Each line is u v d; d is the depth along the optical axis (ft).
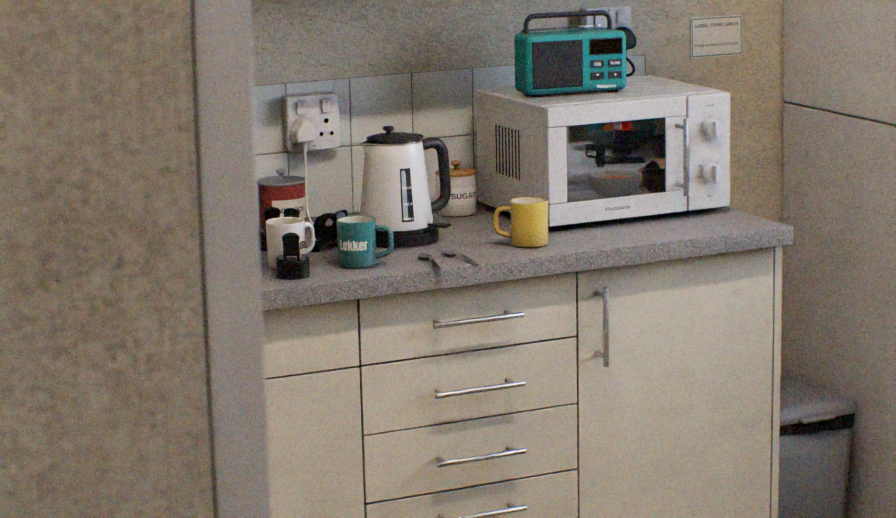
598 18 16.490
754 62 17.332
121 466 3.374
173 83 3.301
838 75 16.683
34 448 3.307
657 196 15.502
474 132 16.364
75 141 3.250
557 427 14.855
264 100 15.597
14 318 3.257
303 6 15.607
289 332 13.876
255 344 3.441
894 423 16.475
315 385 14.020
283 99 15.645
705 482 15.468
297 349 13.921
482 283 14.263
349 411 14.157
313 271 14.122
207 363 3.414
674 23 16.951
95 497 3.364
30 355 3.279
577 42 15.490
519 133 15.439
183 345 3.384
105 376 3.337
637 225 15.395
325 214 14.883
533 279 14.570
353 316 14.049
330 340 14.009
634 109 15.295
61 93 3.228
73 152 3.252
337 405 14.112
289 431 13.998
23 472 3.306
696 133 15.550
